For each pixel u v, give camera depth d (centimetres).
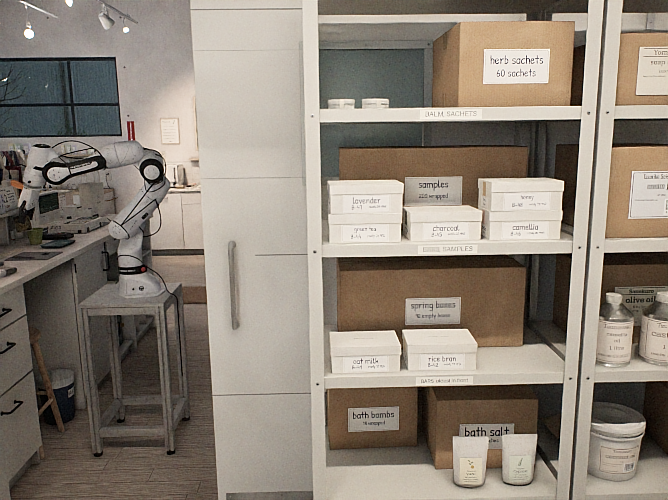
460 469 169.5
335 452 190.9
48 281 330.0
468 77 147.3
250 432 217.3
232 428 216.8
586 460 164.7
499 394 179.7
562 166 181.5
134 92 777.3
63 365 339.7
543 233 155.3
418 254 152.5
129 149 270.7
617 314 160.7
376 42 191.8
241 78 193.1
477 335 177.7
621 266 175.5
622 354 162.0
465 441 169.6
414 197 169.9
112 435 291.6
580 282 154.7
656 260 180.6
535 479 174.9
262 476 220.8
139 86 776.0
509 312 176.7
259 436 217.7
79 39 762.9
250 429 217.0
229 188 199.9
